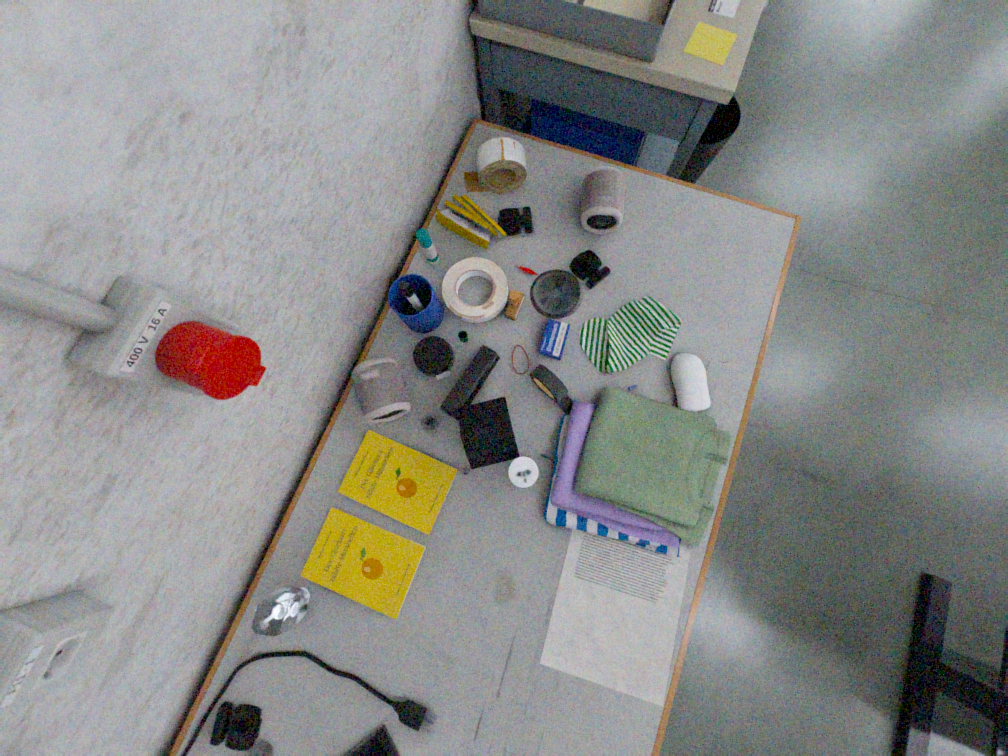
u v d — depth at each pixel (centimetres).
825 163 173.3
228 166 44.8
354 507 76.6
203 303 47.8
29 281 30.9
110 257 37.2
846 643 134.3
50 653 39.4
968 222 165.3
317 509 76.8
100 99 32.7
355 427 79.9
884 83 181.0
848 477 145.5
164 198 39.8
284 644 71.9
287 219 55.4
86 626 42.0
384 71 63.6
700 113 81.2
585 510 72.2
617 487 71.4
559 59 81.9
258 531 75.1
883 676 132.0
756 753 128.6
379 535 74.6
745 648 135.0
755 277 83.9
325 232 63.6
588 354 81.3
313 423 79.9
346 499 77.0
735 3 78.1
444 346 79.6
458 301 82.6
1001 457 145.3
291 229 56.7
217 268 47.9
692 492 73.3
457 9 77.0
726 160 175.3
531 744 67.4
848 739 128.6
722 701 131.9
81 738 53.5
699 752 129.1
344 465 78.4
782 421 150.5
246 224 49.5
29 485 37.5
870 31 187.3
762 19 190.9
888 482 144.7
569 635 70.6
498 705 68.8
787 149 175.4
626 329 82.2
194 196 42.4
